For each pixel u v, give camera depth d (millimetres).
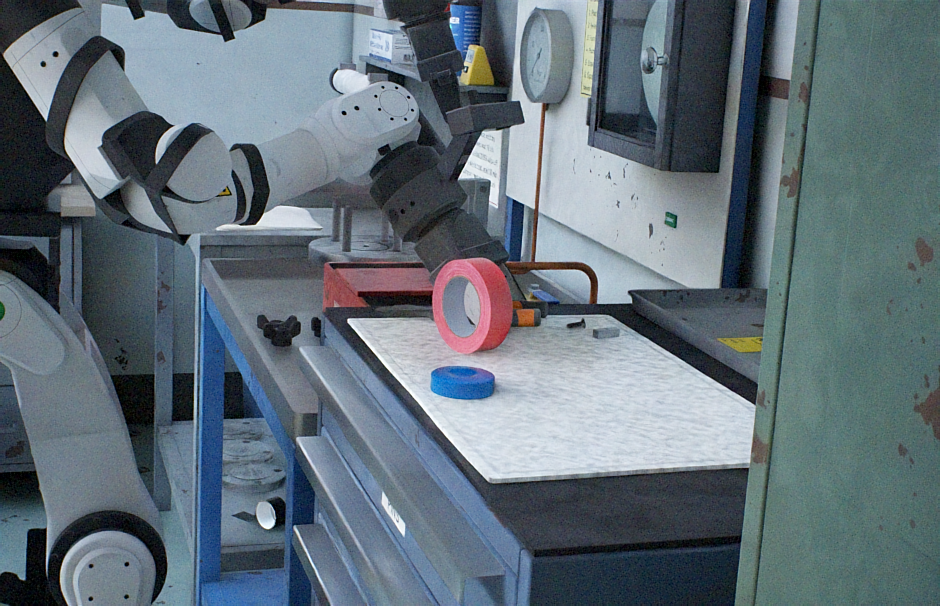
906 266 762
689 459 1179
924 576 753
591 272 2010
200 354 2613
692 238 1962
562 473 1127
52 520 1715
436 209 1554
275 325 2204
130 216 1464
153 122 1394
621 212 2191
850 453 816
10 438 3442
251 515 2963
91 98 1375
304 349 1586
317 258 2342
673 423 1274
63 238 3373
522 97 2612
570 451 1181
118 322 4103
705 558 1024
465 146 1546
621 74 2078
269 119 4102
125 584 1709
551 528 1025
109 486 1725
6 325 1614
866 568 804
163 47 3968
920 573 756
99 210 4016
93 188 1414
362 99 1544
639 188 2127
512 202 2685
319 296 2505
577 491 1102
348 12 4101
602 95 2057
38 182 1585
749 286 1908
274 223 2734
